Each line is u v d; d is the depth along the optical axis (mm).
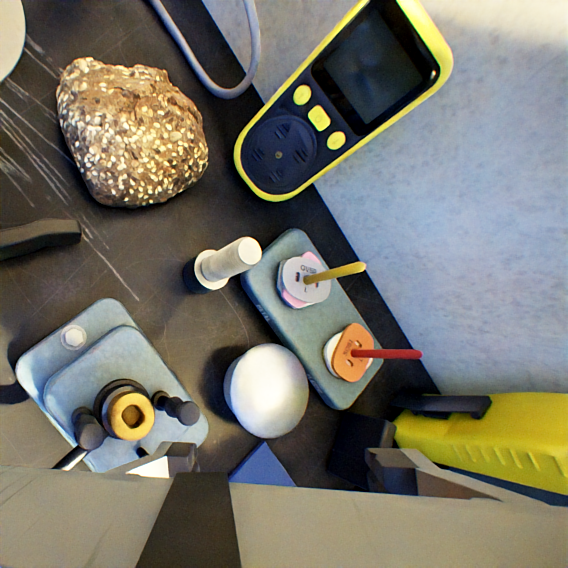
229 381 237
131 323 217
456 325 274
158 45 255
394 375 308
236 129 272
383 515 59
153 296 235
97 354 194
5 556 60
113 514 69
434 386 326
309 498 67
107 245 227
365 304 304
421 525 56
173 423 206
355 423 266
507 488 279
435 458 264
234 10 258
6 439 196
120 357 199
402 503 62
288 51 246
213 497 64
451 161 212
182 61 261
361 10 167
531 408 225
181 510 58
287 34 240
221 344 250
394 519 58
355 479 245
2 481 91
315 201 295
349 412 276
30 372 194
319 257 269
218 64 272
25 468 100
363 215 278
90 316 209
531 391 260
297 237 263
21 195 211
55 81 225
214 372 246
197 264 226
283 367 225
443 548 50
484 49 173
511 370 262
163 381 207
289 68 252
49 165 219
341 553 52
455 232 234
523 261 215
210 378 244
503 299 236
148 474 111
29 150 215
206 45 270
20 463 197
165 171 212
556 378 241
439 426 263
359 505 63
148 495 75
